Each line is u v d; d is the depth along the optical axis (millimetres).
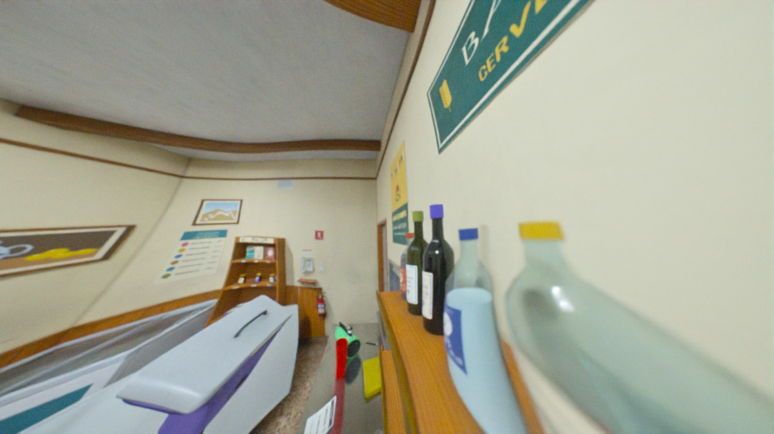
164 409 463
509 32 261
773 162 128
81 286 1860
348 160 2838
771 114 130
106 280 1934
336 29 850
